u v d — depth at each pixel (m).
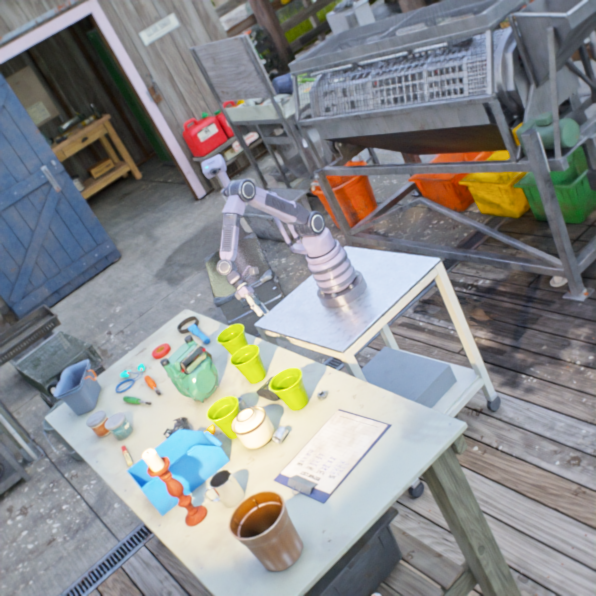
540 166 3.355
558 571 2.562
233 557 2.046
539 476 2.927
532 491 2.884
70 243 7.004
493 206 4.705
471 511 2.239
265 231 5.993
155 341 3.377
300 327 2.980
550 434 3.078
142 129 9.352
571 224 4.292
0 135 6.480
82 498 4.226
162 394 2.954
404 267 3.006
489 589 2.412
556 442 3.046
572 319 3.608
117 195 9.394
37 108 9.260
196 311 5.562
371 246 5.172
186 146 7.522
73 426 3.062
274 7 10.938
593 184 3.668
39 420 5.233
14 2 6.387
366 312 2.853
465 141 4.244
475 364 3.189
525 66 3.412
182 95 7.395
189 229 7.137
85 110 9.696
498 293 4.053
